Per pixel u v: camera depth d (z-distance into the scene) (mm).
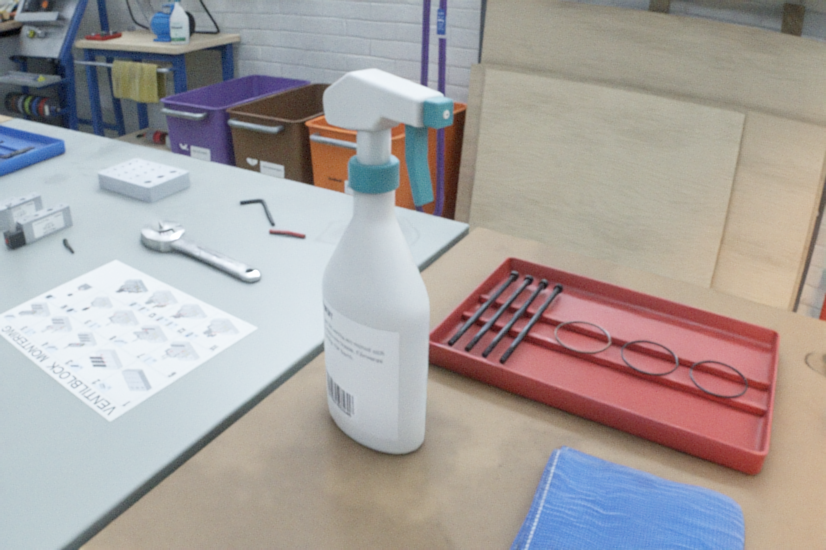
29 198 857
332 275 455
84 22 3775
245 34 3131
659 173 2068
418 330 438
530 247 806
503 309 642
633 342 599
